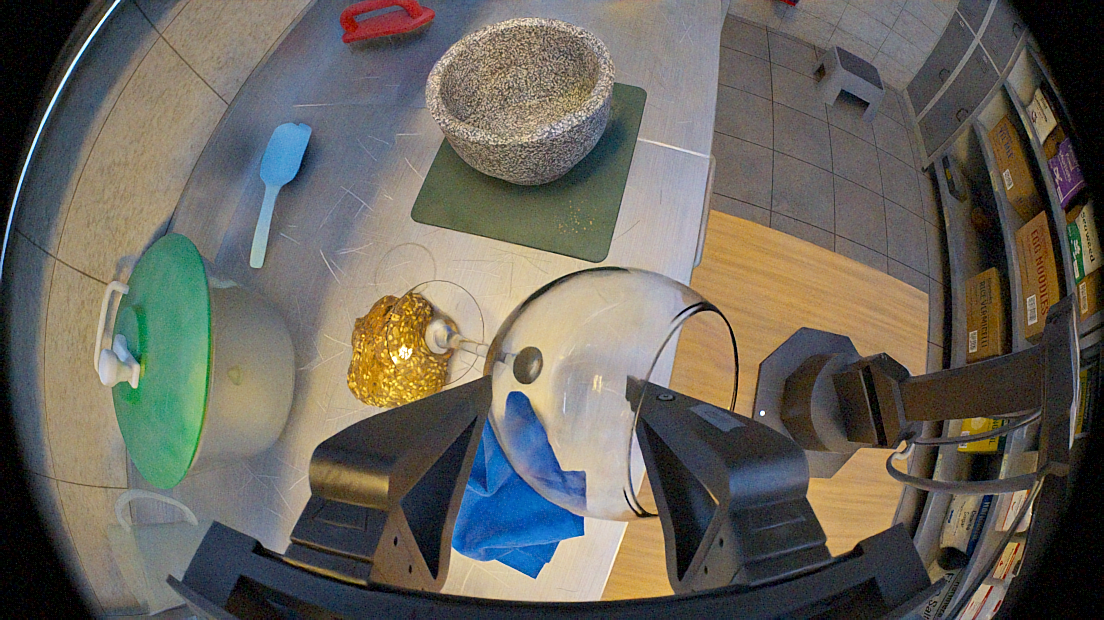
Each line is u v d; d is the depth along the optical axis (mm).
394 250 411
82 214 179
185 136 330
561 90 387
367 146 450
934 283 1184
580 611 52
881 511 403
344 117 469
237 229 447
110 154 203
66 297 168
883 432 312
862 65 1219
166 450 206
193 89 307
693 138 412
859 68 1215
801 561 52
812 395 386
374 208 426
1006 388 128
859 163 1337
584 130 303
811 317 484
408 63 481
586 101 290
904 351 455
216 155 386
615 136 413
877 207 1286
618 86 430
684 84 431
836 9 1206
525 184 403
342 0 479
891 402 284
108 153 198
